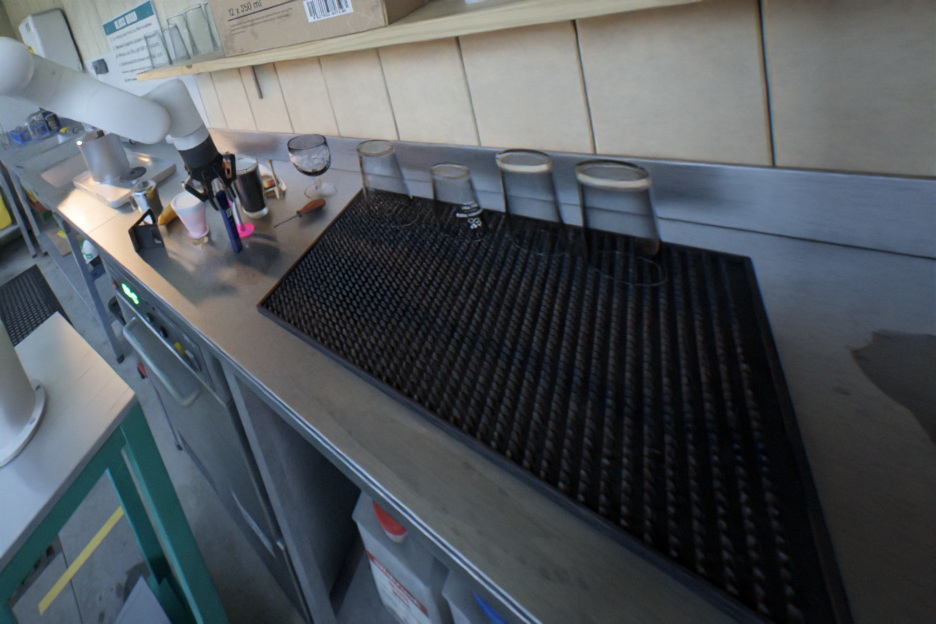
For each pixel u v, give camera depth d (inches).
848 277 14.95
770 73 16.37
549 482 12.08
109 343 67.03
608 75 20.26
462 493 12.62
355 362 17.84
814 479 10.65
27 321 80.54
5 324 82.04
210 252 30.34
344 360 17.81
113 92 21.78
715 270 16.60
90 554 39.29
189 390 30.44
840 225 15.97
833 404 11.88
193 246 31.94
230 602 32.95
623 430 12.71
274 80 40.07
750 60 16.63
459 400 14.80
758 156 17.34
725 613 9.21
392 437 14.72
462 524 11.98
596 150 21.76
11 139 127.57
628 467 11.82
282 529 25.56
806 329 13.84
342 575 32.36
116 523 41.14
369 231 26.33
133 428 20.29
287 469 27.56
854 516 9.90
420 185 29.87
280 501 24.32
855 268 15.16
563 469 12.29
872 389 11.92
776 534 9.75
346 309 20.49
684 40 17.86
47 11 80.85
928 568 8.94
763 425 11.80
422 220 25.67
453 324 18.07
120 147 56.42
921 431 10.85
